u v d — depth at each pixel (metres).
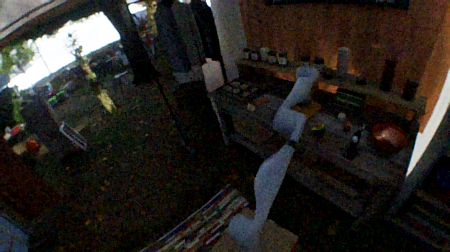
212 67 2.542
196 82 3.232
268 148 1.744
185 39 1.781
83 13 4.674
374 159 0.796
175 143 2.455
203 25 1.798
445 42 0.586
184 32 1.702
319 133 1.031
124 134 2.950
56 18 3.429
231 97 1.565
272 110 1.311
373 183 0.802
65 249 1.388
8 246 1.043
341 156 0.867
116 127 3.224
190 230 1.457
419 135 0.995
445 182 0.639
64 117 4.675
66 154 2.699
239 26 1.884
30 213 1.545
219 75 2.683
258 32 1.688
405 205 1.014
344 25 1.050
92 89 3.387
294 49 1.507
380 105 1.141
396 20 0.767
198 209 1.603
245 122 1.775
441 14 0.523
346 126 0.963
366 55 1.042
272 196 0.571
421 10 0.608
